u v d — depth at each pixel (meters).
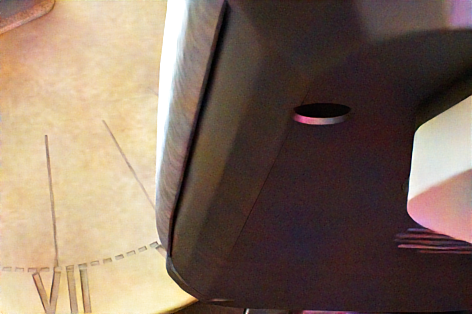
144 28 0.403
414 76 0.066
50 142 0.379
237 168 0.094
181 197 0.126
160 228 0.152
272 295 0.167
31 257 0.361
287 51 0.066
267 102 0.076
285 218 0.105
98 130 0.383
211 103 0.089
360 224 0.108
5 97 0.382
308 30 0.064
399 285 0.151
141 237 0.371
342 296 0.167
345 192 0.095
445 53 0.063
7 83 0.385
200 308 0.371
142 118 0.388
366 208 0.101
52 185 0.372
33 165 0.374
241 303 0.180
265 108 0.077
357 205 0.100
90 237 0.367
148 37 0.401
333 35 0.063
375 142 0.080
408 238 0.114
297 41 0.065
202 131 0.098
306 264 0.130
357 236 0.113
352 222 0.107
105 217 0.371
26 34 0.393
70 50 0.394
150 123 0.388
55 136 0.380
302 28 0.064
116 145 0.383
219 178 0.101
